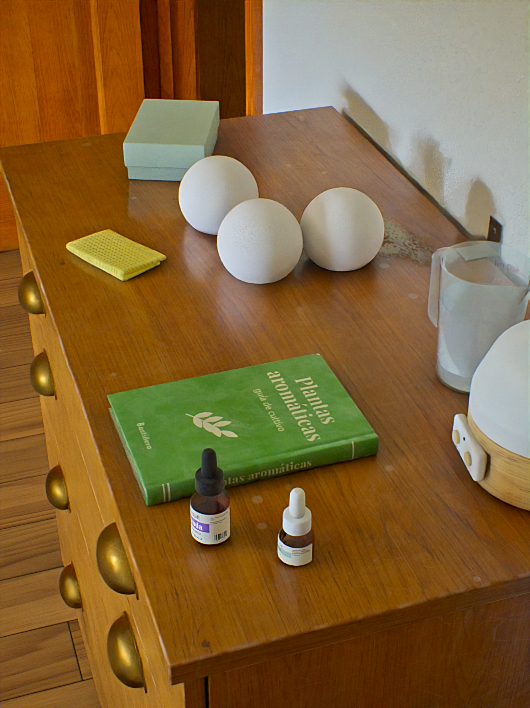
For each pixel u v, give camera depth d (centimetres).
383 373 116.1
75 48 302.2
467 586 91.2
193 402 108.4
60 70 304.1
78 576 175.1
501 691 102.5
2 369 278.3
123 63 308.3
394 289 130.1
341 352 119.3
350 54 170.5
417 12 146.4
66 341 121.0
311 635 87.8
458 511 98.7
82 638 206.9
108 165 158.1
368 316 125.2
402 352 119.3
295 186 152.6
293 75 196.8
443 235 141.0
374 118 166.1
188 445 102.9
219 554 94.2
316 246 131.0
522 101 125.5
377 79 162.5
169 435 104.1
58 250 137.7
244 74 358.4
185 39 315.3
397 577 92.1
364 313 125.7
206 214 137.9
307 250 132.9
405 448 105.9
